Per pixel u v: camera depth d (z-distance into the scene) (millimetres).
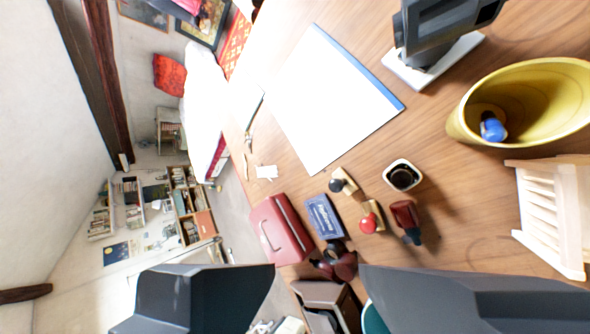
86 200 2022
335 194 336
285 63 393
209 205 3238
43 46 977
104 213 2149
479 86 116
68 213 1728
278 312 1839
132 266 2167
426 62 176
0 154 924
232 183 2279
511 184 157
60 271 1699
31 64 944
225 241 2846
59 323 1505
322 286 351
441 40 116
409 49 129
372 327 210
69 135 1449
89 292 1764
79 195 1850
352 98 282
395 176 197
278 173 463
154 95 2519
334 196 339
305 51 341
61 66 1150
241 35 1723
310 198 388
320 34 306
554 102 102
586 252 109
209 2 1756
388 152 252
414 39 120
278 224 382
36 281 1469
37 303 1476
